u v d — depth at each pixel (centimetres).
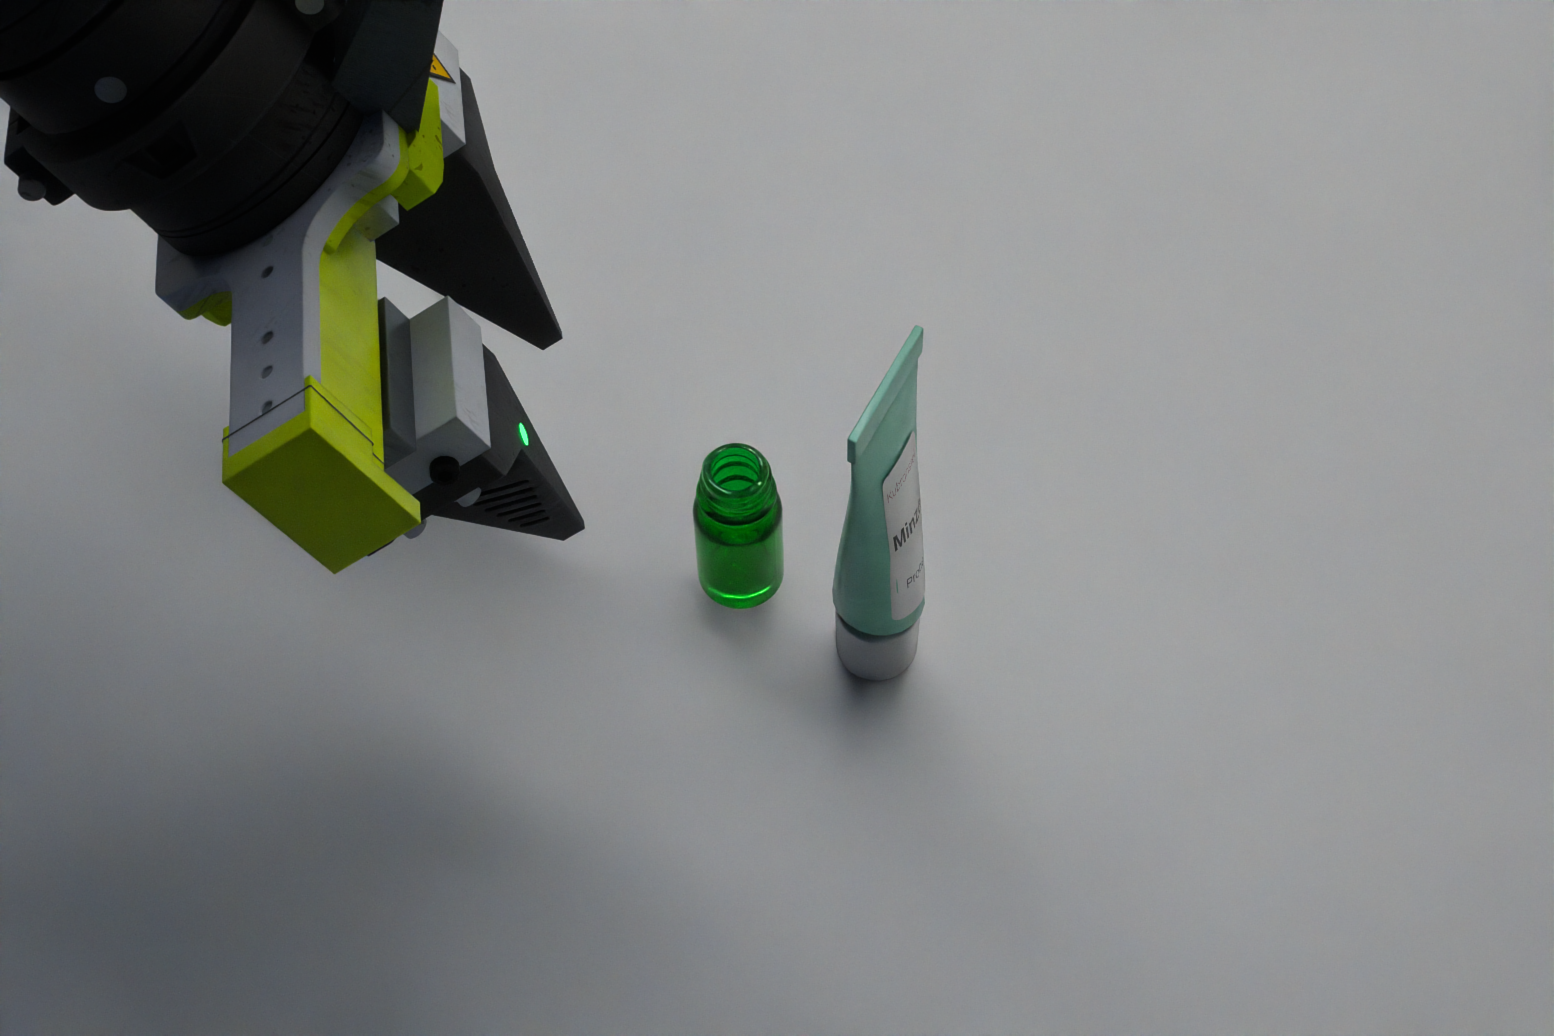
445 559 66.4
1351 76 74.3
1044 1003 60.0
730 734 63.7
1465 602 65.4
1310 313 70.0
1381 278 70.6
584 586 65.9
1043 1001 60.1
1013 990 60.2
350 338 50.9
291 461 47.7
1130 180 72.5
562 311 70.4
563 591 65.9
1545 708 63.8
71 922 61.4
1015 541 66.5
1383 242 71.2
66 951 61.0
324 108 51.6
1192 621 65.2
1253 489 67.2
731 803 62.8
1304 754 63.2
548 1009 60.1
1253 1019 59.8
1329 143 73.1
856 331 69.9
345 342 50.6
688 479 67.6
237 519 67.1
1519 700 63.9
